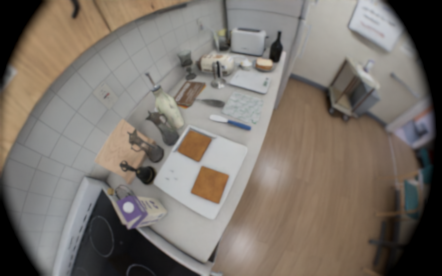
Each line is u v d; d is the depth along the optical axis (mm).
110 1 88
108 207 372
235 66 772
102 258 260
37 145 168
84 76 272
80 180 357
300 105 1604
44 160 197
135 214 257
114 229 328
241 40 751
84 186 342
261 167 1279
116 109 461
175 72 692
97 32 105
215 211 377
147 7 149
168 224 384
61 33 58
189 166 461
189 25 599
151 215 313
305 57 1462
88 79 292
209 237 353
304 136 1373
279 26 708
